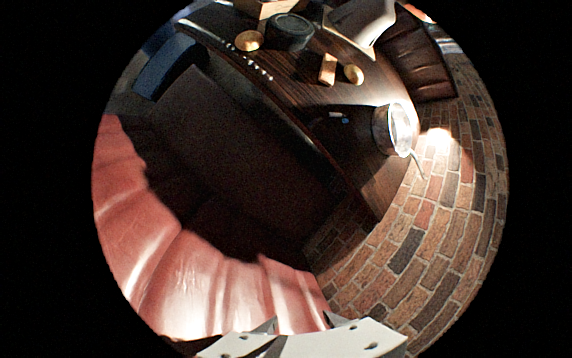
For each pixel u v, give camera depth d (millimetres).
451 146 343
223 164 494
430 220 315
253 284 256
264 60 218
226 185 514
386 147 359
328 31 241
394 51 450
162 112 317
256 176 561
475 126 199
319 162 1180
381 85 370
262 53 211
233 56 188
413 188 453
